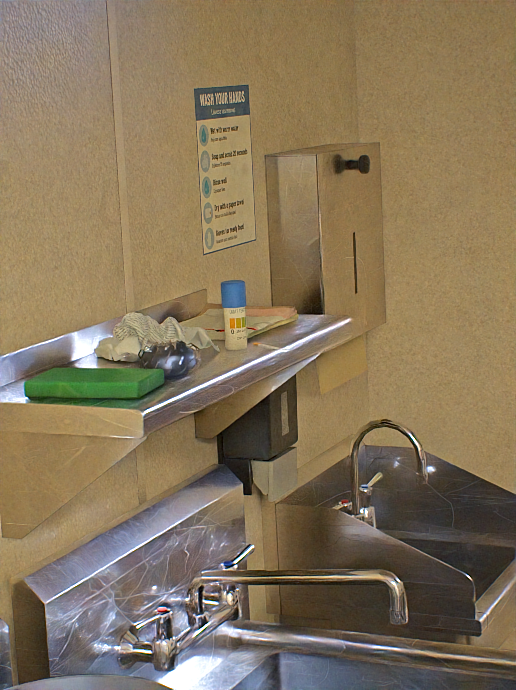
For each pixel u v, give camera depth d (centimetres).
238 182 256.7
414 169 302.2
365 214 282.6
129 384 183.8
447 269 303.2
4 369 196.0
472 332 303.4
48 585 197.2
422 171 301.6
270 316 229.9
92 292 215.9
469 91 294.9
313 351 223.7
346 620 265.7
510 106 292.1
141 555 216.4
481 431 306.3
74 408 182.2
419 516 303.5
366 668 238.2
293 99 276.5
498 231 297.5
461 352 305.1
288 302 268.9
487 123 294.6
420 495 302.6
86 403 183.0
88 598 203.7
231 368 200.4
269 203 267.0
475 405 305.9
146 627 204.6
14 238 198.1
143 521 220.7
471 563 296.9
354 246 278.0
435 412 309.6
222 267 252.6
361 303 282.1
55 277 207.1
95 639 205.7
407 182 303.3
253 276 263.5
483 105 294.3
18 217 198.8
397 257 307.0
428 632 263.6
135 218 226.2
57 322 207.9
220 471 244.0
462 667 231.9
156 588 220.7
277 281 269.0
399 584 204.9
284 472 253.8
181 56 237.6
